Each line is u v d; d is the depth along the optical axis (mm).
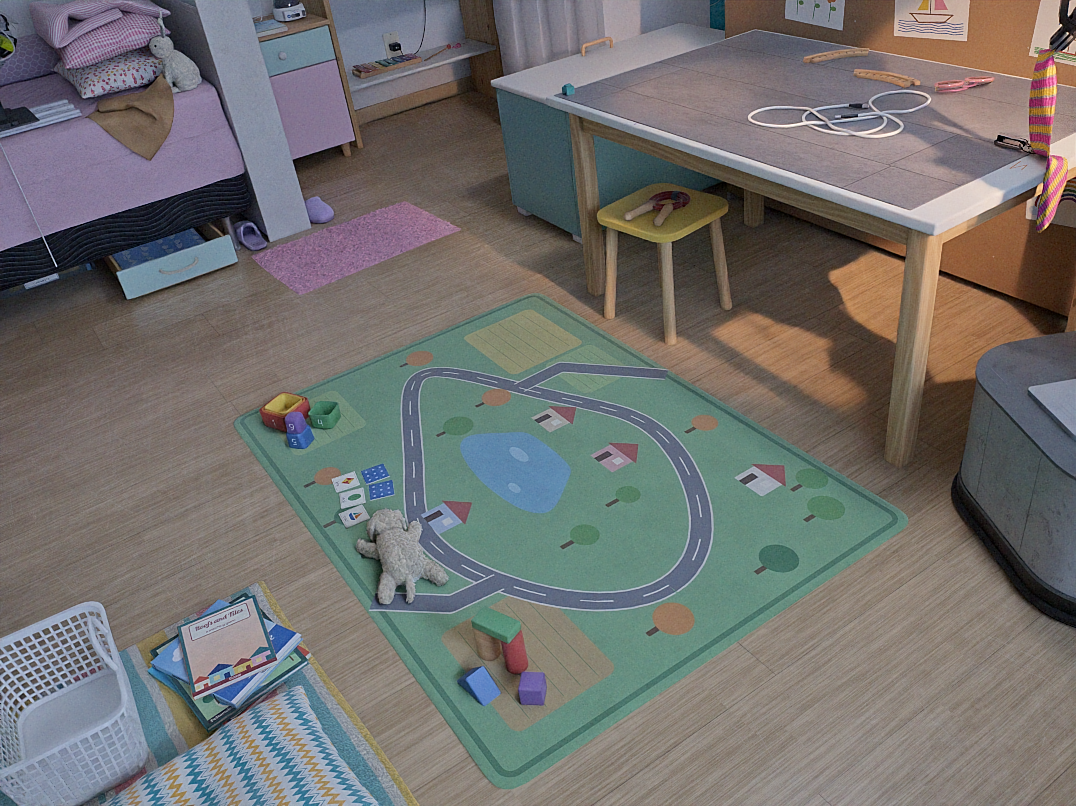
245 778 1415
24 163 2823
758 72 2391
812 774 1416
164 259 3074
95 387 2648
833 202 1828
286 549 1982
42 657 1808
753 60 2482
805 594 1706
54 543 2092
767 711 1516
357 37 4218
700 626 1671
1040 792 1351
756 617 1674
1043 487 1528
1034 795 1348
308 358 2639
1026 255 2326
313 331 2767
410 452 2206
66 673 1707
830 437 2072
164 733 1615
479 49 4253
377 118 4419
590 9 3390
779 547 1808
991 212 1762
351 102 3994
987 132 1884
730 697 1546
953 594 1668
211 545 2022
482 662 1663
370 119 4402
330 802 1361
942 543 1772
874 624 1634
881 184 1739
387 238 3255
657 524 1902
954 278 2575
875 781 1395
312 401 2442
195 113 3033
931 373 2224
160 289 3140
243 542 2017
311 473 2185
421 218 3356
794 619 1664
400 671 1674
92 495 2224
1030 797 1346
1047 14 2047
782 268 2741
